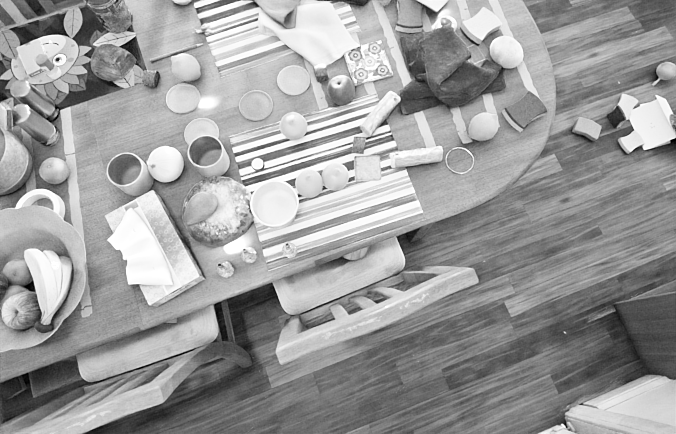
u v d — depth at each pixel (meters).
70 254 1.034
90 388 1.237
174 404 1.720
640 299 1.659
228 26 1.288
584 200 1.943
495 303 1.826
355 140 1.164
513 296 1.834
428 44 1.218
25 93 1.086
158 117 1.213
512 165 1.184
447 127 1.212
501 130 1.210
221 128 1.206
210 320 1.353
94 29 1.284
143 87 1.237
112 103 1.223
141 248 1.064
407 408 1.722
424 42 1.224
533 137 1.205
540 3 2.206
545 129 1.212
